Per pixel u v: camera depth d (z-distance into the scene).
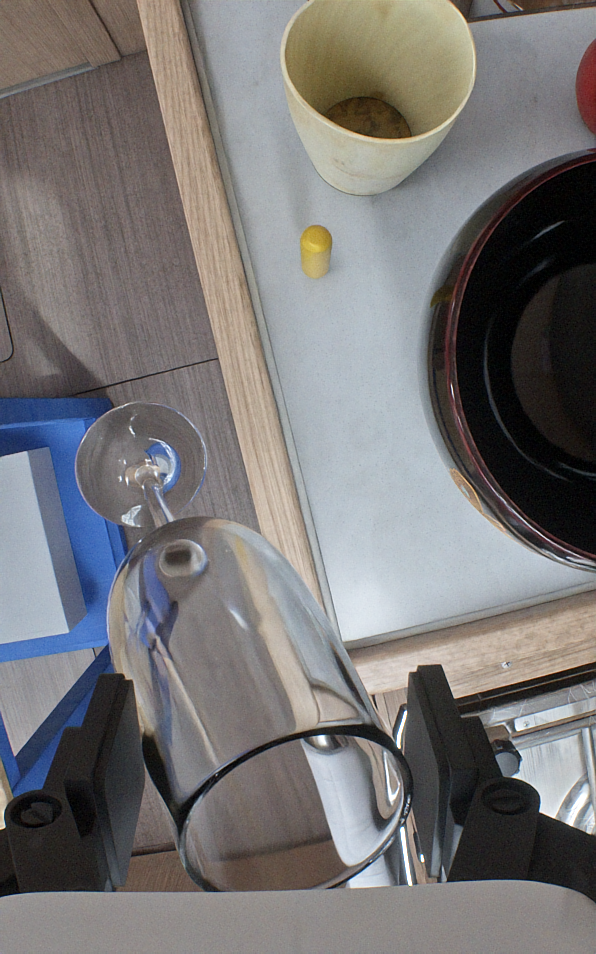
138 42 1.236
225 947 0.095
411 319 0.418
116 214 1.299
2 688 1.372
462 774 0.139
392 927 0.098
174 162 0.395
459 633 0.416
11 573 1.098
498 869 0.117
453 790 0.140
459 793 0.141
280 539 0.409
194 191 0.395
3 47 1.123
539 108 0.407
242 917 0.101
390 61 0.361
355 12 0.317
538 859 0.126
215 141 0.409
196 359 1.318
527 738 0.427
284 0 0.404
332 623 0.430
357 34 0.338
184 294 1.310
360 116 0.403
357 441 0.424
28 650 1.211
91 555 1.197
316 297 0.418
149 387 1.323
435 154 0.411
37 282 1.311
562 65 0.405
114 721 0.157
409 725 0.175
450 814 0.140
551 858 0.126
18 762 0.719
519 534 0.318
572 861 0.124
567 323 0.406
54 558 1.109
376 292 0.417
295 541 0.409
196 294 1.309
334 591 0.431
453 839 0.137
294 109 0.313
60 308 1.314
